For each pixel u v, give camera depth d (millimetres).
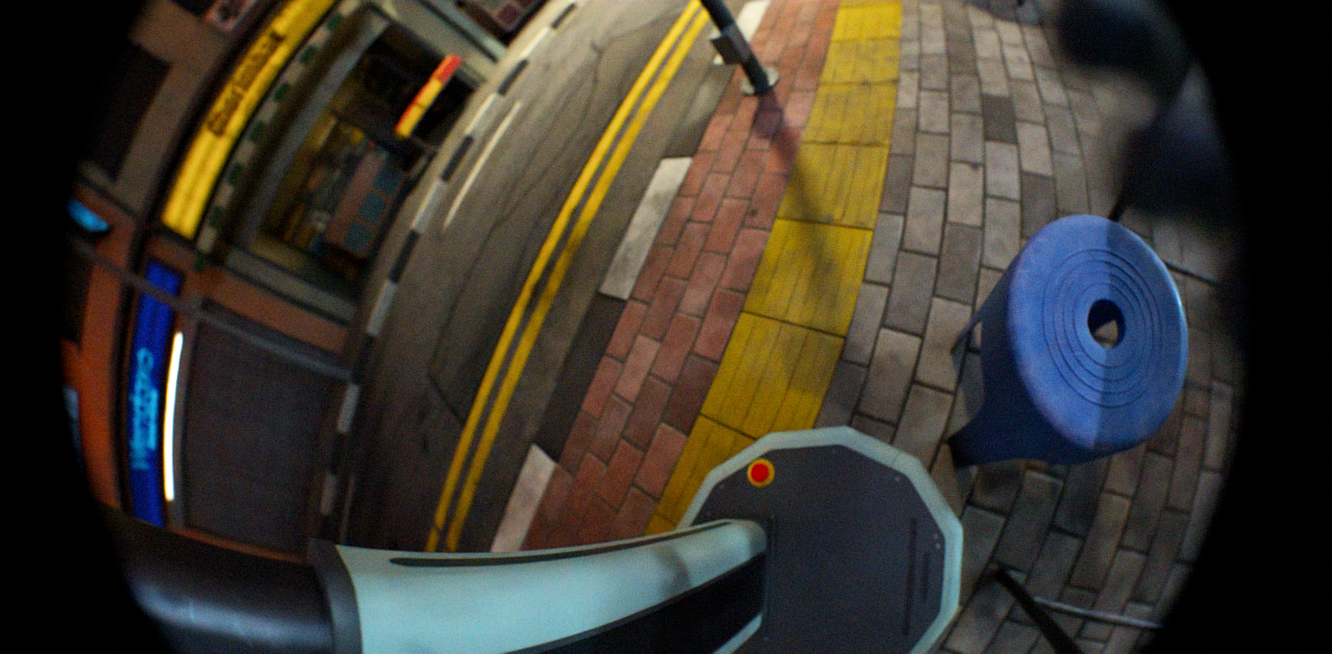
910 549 399
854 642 377
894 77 962
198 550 64
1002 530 452
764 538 515
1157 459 245
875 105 976
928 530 397
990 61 745
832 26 1210
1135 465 285
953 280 700
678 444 972
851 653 369
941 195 773
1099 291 220
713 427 936
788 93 1210
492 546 1247
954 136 784
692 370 1034
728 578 397
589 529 1020
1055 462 262
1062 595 294
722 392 956
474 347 1809
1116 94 426
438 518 1515
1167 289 149
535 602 194
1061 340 243
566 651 192
